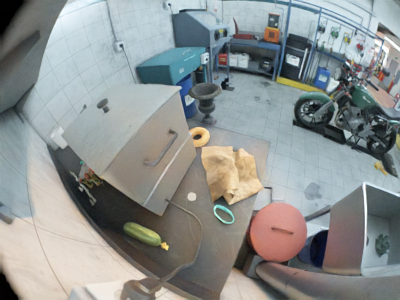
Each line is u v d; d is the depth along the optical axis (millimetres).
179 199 457
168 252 349
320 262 656
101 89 960
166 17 1215
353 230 356
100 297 51
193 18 1247
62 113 649
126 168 233
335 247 418
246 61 2736
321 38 1740
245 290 390
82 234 199
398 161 1386
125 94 329
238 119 1978
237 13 2218
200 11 1403
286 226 711
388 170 1316
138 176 272
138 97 307
